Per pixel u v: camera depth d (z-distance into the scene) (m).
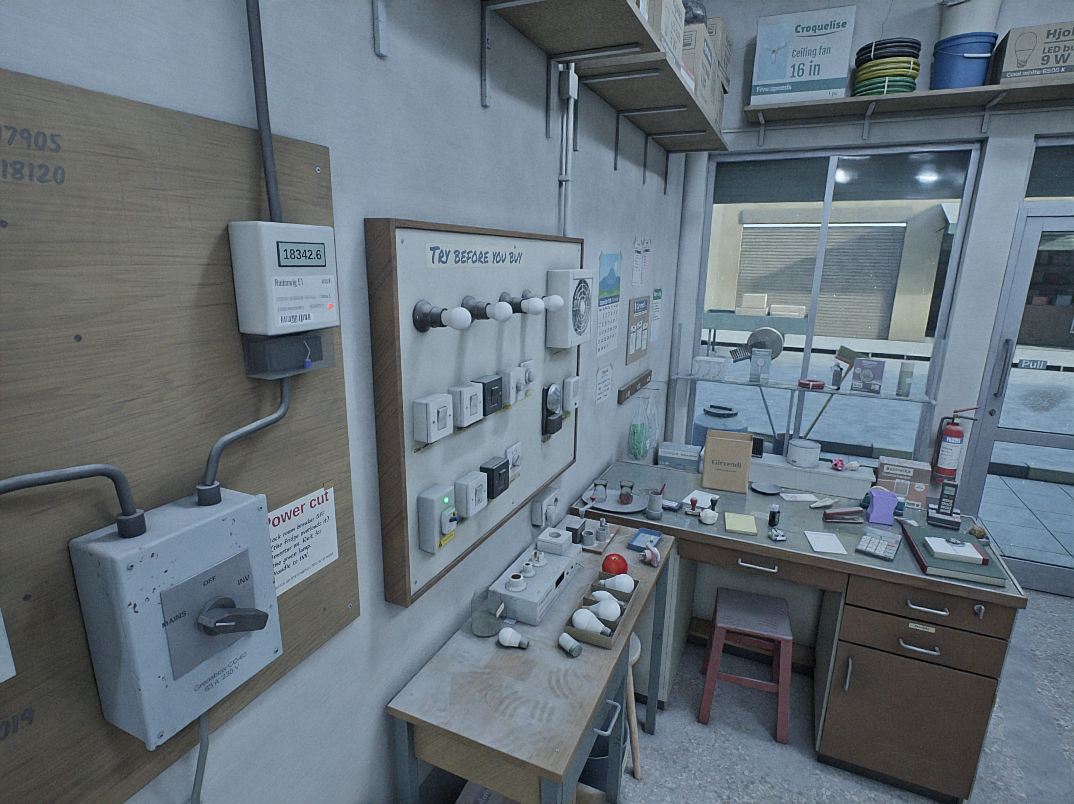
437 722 1.235
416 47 1.139
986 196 3.003
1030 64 2.620
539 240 1.635
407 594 1.229
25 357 0.606
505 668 1.400
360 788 1.262
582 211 2.069
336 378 1.026
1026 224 2.973
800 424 3.727
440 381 1.258
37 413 0.622
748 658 2.701
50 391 0.630
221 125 0.773
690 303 3.740
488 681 1.356
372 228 1.056
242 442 0.863
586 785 1.797
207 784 0.896
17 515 0.616
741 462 2.405
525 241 1.555
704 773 2.097
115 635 0.661
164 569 0.669
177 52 0.725
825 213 3.410
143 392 0.722
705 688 2.292
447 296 1.243
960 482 3.339
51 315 0.623
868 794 2.026
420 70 1.158
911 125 3.066
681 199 3.595
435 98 1.214
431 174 1.232
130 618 0.640
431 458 1.262
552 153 1.778
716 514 2.126
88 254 0.648
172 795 0.843
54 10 0.606
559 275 1.695
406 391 1.150
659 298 3.358
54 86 0.601
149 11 0.690
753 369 3.515
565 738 1.199
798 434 3.746
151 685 0.672
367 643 1.223
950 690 1.855
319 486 1.019
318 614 1.055
